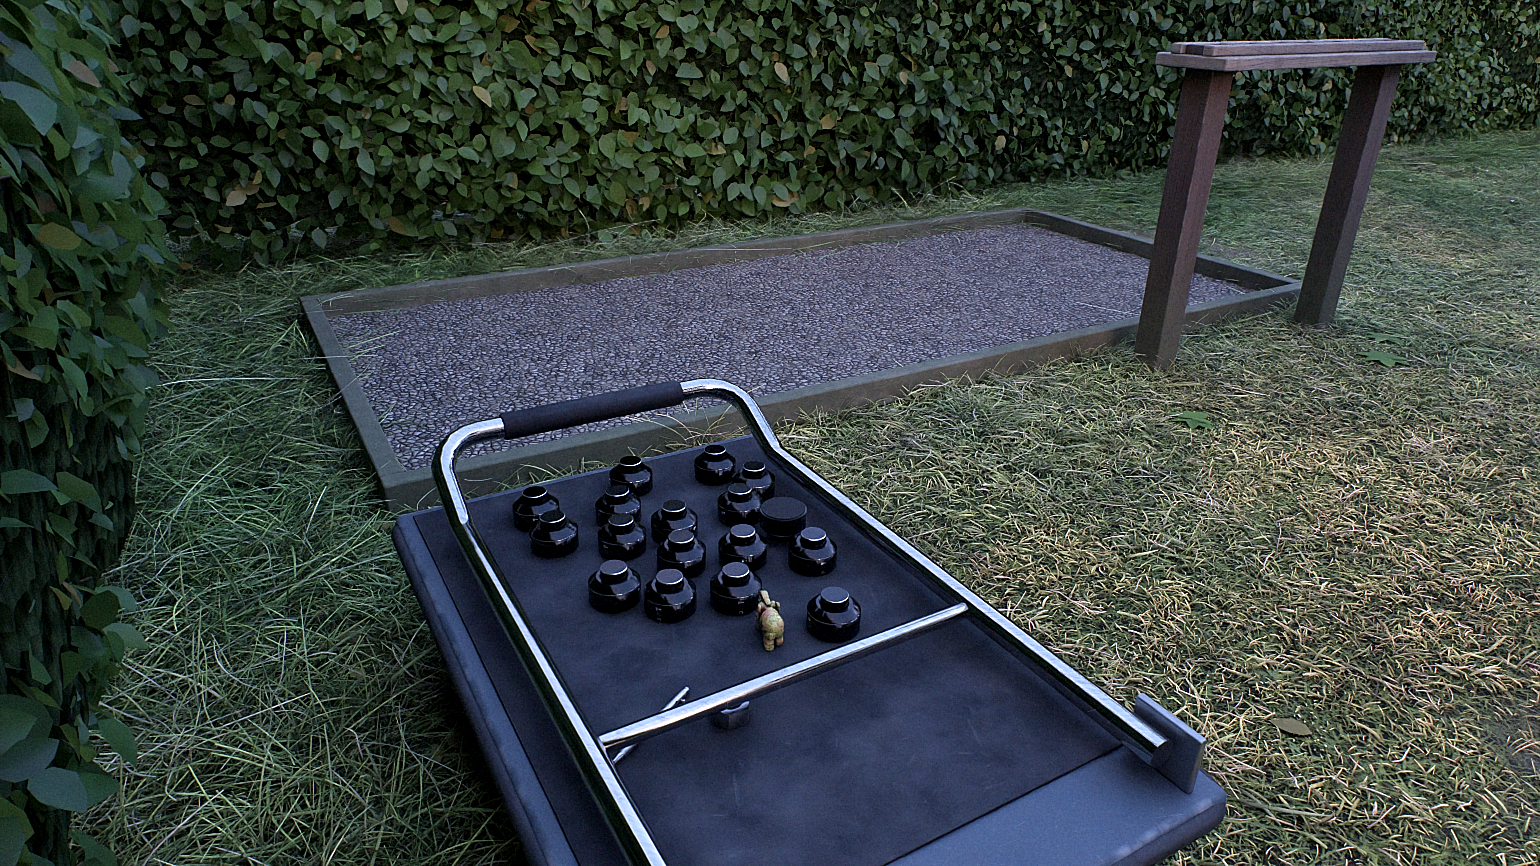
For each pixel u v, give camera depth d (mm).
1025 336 2115
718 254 2593
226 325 1984
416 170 2352
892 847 673
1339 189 2093
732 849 669
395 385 1805
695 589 914
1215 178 3744
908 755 753
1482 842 893
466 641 877
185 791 877
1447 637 1175
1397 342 2105
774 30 2734
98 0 1658
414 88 2261
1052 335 1991
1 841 438
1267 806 920
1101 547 1349
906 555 944
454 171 2374
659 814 696
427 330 2085
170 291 2212
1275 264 2636
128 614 1168
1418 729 1028
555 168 2509
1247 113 3882
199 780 934
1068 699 779
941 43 3039
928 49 3027
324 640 1132
